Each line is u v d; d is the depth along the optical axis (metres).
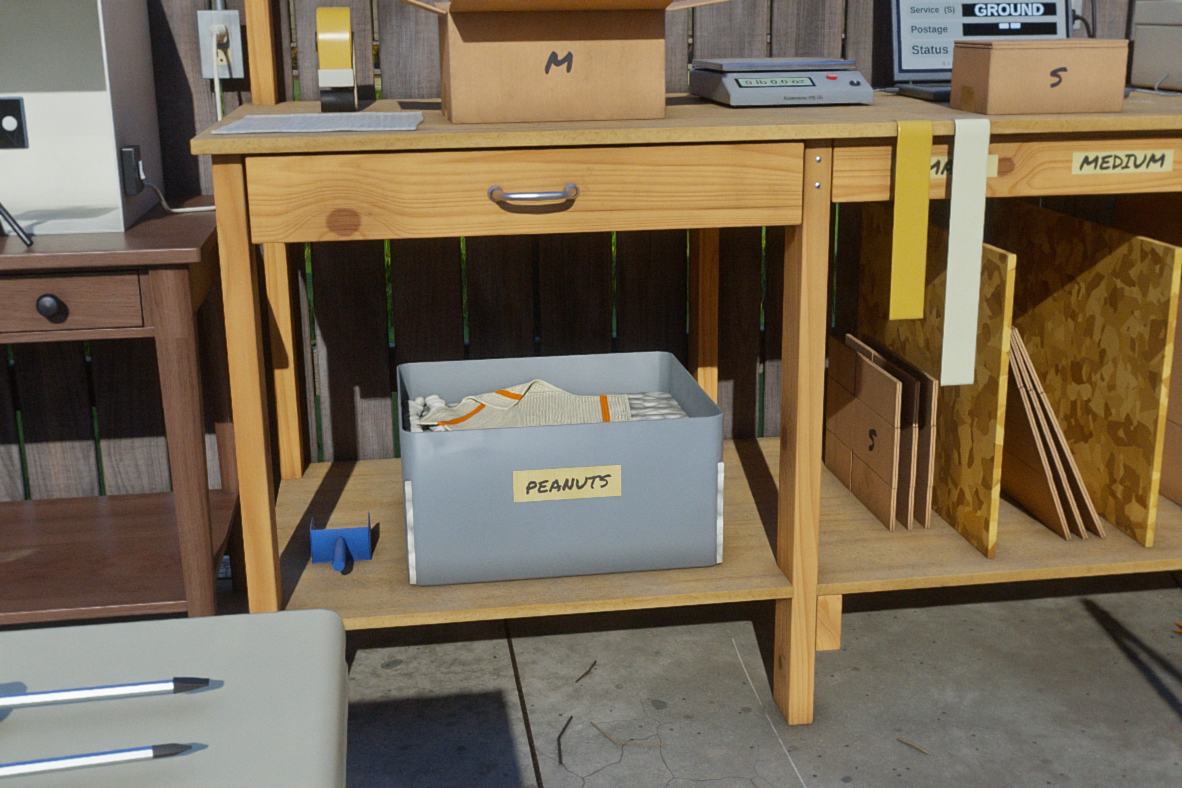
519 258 2.602
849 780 1.957
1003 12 2.442
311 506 2.405
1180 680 2.234
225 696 0.659
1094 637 2.389
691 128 1.815
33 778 0.590
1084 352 2.335
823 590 2.055
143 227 2.107
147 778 0.589
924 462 2.252
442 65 2.044
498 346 2.641
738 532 2.261
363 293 2.578
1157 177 1.960
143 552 2.284
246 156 1.791
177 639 0.720
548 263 2.612
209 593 2.085
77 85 2.391
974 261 1.915
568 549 2.075
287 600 2.020
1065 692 2.199
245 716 0.640
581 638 2.410
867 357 2.409
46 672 0.685
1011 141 1.915
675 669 2.293
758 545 2.205
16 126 1.909
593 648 2.372
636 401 2.405
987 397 2.109
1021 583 2.616
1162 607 2.504
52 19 2.357
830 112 2.040
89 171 2.411
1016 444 2.247
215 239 2.093
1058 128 1.889
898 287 1.909
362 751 2.050
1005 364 2.057
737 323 2.698
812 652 2.080
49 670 0.688
